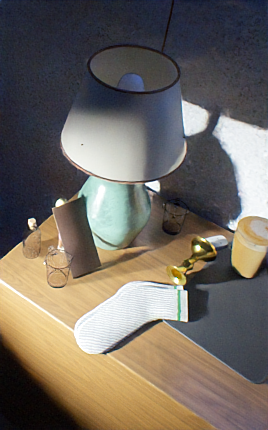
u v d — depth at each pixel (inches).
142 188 49.60
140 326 46.77
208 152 53.13
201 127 52.30
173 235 54.65
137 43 52.29
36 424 60.03
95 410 50.79
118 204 48.87
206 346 45.66
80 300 48.77
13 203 76.64
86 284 50.05
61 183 68.45
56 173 68.14
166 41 50.31
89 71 42.97
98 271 51.15
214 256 50.98
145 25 50.86
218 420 41.34
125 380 45.48
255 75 46.66
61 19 56.50
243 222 49.25
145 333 46.55
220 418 41.46
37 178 70.86
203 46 48.32
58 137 64.92
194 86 50.71
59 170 67.54
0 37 63.07
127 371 44.40
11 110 67.79
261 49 45.31
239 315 47.94
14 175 73.52
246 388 43.25
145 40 51.61
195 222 56.02
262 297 49.38
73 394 51.91
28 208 75.05
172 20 48.97
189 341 46.12
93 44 55.50
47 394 55.15
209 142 52.53
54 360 51.11
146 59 46.78
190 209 57.79
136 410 46.57
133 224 49.77
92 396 49.94
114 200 48.79
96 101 42.64
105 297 49.08
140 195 49.45
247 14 44.67
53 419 56.94
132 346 45.63
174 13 48.54
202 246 50.84
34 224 49.99
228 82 48.46
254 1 43.85
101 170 44.12
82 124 44.16
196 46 48.72
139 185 49.19
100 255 52.54
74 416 53.83
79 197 50.12
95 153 43.89
